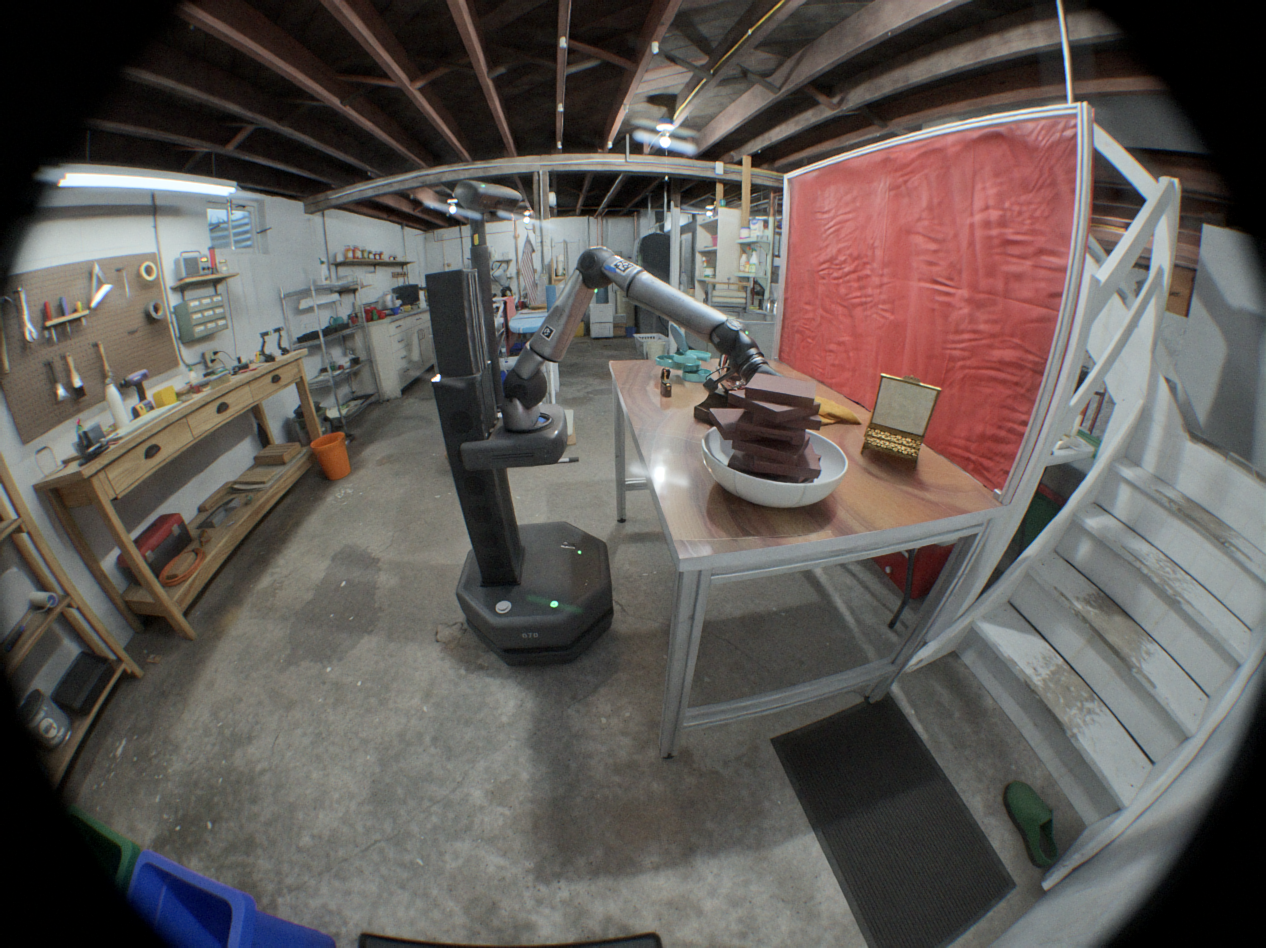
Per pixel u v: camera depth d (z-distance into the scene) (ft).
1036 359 1.685
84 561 2.232
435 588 4.837
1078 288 1.269
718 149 9.825
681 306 2.444
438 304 2.535
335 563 5.108
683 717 2.583
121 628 2.734
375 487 7.176
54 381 1.698
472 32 2.966
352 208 10.439
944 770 2.476
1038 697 2.366
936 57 2.697
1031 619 3.100
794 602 4.656
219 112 2.663
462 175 8.616
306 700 3.080
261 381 5.415
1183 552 1.778
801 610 4.530
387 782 2.545
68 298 1.671
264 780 2.166
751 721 3.298
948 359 2.462
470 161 8.503
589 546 4.421
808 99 5.634
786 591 4.834
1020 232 1.543
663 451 2.654
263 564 4.887
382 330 11.366
